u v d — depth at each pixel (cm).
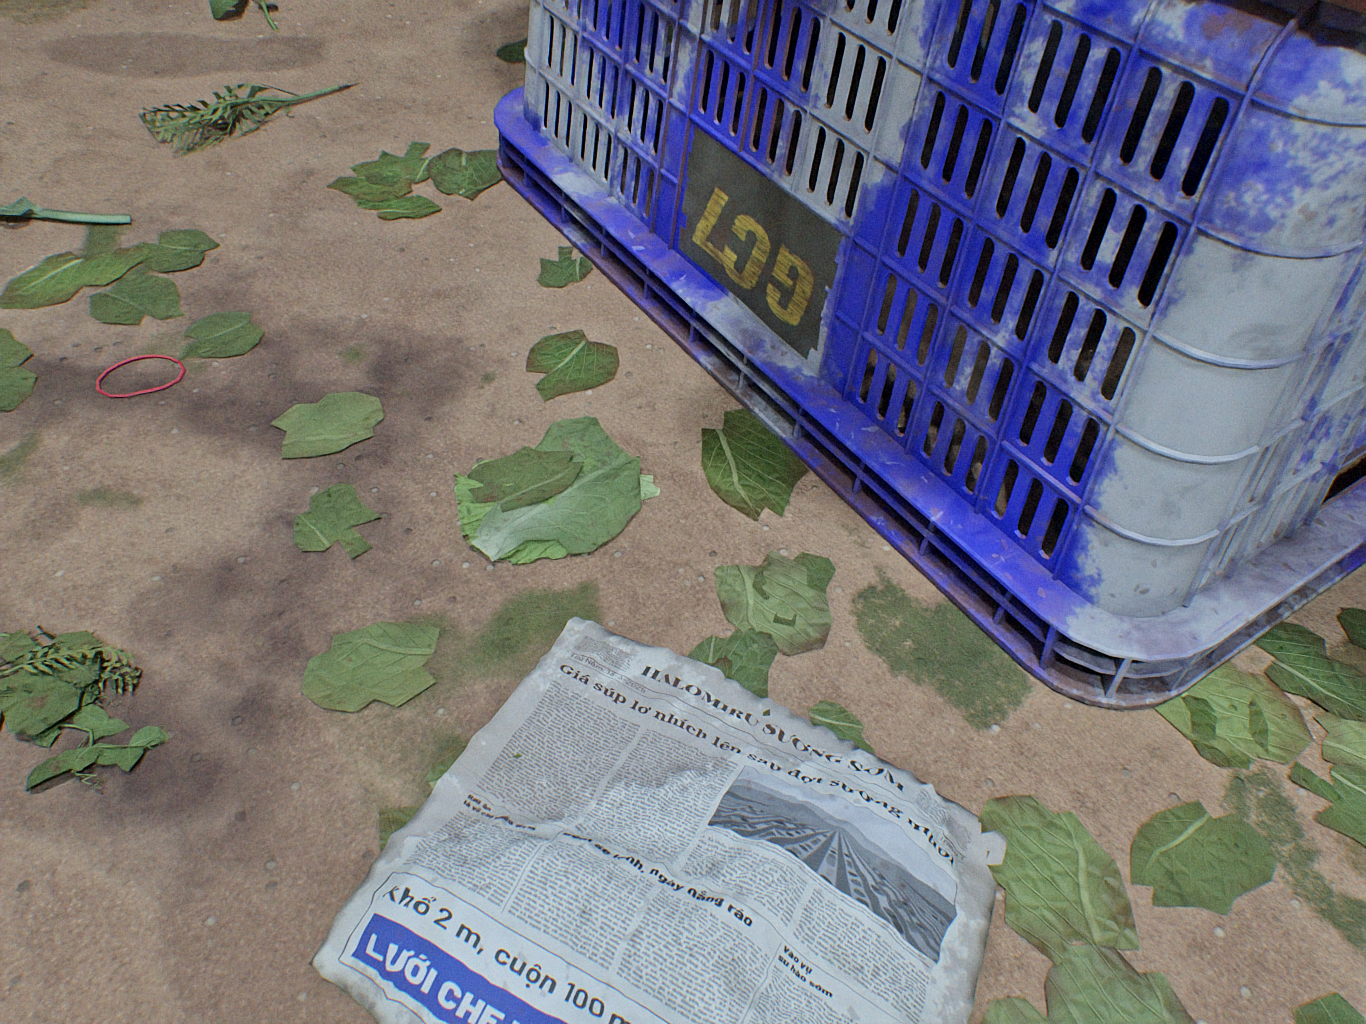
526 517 65.1
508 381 74.8
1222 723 57.7
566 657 58.5
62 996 47.4
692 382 75.3
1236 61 42.4
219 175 90.8
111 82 100.0
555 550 64.0
